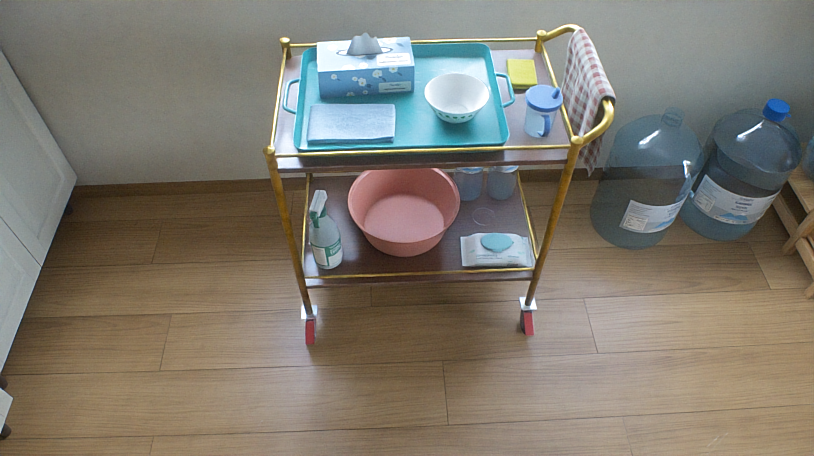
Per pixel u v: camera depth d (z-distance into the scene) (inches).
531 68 56.57
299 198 84.02
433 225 68.18
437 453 61.98
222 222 81.36
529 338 70.28
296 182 83.79
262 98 72.20
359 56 53.84
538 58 58.73
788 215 76.79
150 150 77.98
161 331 70.94
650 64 70.61
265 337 70.46
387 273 62.55
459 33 66.32
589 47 52.79
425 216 69.01
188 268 76.63
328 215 69.30
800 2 64.57
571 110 55.17
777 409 64.56
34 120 70.21
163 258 77.62
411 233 67.48
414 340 70.18
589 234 79.90
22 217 67.79
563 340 70.10
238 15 63.33
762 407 64.76
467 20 65.07
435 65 57.76
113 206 83.23
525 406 65.11
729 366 67.84
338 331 70.95
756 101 75.73
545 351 69.22
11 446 62.19
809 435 62.68
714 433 63.01
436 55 58.55
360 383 66.85
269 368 67.99
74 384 66.67
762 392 65.82
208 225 81.04
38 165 70.90
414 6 63.47
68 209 81.58
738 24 66.61
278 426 63.79
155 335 70.60
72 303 73.34
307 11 63.36
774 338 70.02
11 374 67.37
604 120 48.14
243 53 67.08
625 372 67.51
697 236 79.63
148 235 79.99
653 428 63.44
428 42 58.21
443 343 69.93
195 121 74.51
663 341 69.92
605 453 61.84
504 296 73.91
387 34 66.03
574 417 64.29
